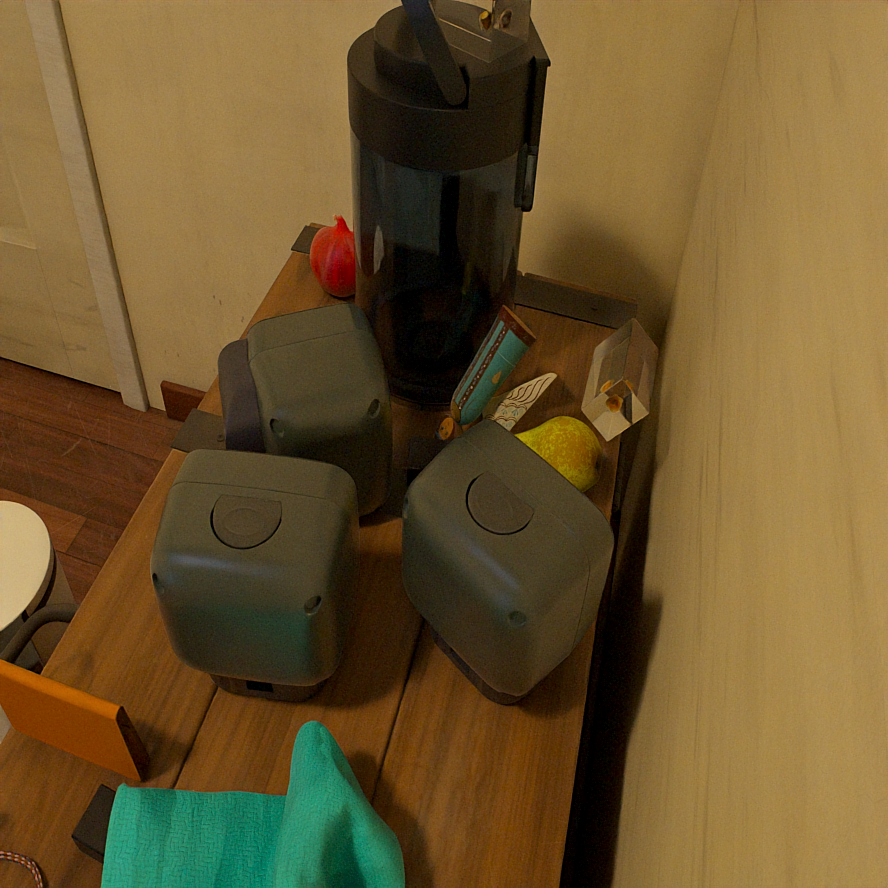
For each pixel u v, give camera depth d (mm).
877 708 195
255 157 1041
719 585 413
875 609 208
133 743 498
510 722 551
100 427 1363
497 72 564
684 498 591
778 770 262
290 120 995
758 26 610
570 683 572
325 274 806
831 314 295
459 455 520
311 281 852
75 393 1412
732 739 329
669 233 935
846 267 286
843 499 248
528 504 496
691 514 546
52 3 978
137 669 563
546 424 659
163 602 473
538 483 508
